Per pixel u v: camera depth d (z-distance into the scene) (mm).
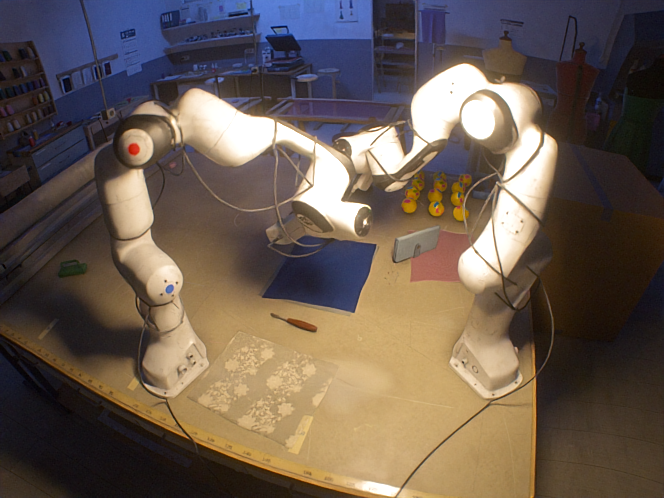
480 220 1541
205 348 1074
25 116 3292
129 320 1174
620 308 1837
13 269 1321
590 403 1680
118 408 922
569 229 1711
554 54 3842
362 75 4909
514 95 604
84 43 3822
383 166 958
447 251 1387
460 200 1596
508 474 712
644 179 1818
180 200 1815
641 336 1981
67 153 3532
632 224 1548
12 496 1412
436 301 1187
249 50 5091
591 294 1865
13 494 1418
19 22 3079
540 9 3592
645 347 1909
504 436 794
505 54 2381
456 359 988
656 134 3447
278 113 3261
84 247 1541
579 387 1776
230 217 1654
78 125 3580
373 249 1418
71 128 3493
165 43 5268
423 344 1055
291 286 1280
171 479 1532
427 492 709
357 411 899
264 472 801
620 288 1769
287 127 775
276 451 818
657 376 1738
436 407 888
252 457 805
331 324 1138
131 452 1632
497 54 2406
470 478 721
